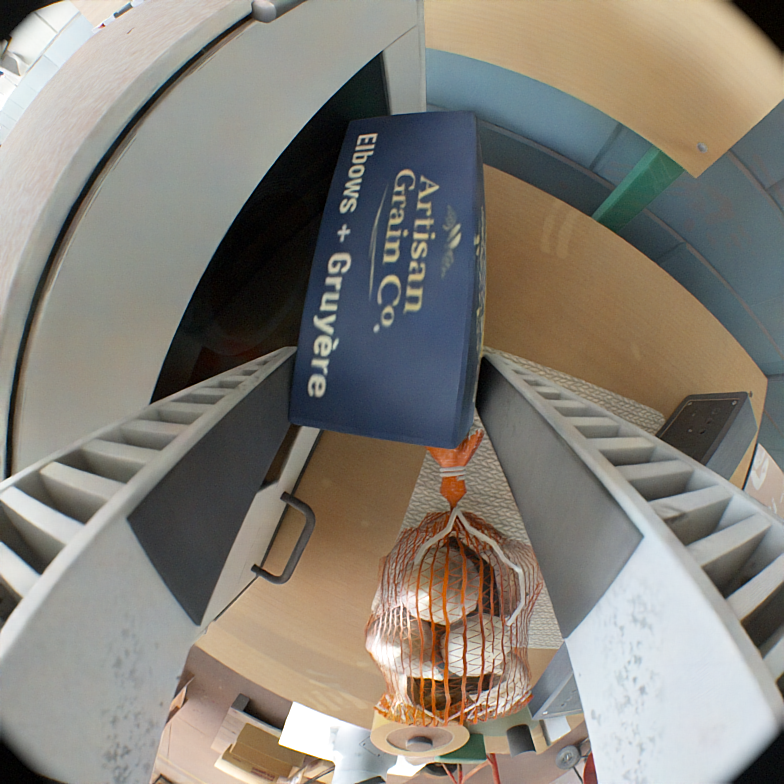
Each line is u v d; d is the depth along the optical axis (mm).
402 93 100
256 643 293
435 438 73
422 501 279
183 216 54
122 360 56
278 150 68
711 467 161
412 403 74
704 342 257
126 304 51
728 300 347
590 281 274
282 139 66
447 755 217
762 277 238
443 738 215
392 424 75
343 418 78
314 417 80
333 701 283
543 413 55
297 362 82
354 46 58
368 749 387
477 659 170
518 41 147
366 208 81
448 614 177
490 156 438
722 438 163
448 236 75
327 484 291
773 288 229
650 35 66
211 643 299
